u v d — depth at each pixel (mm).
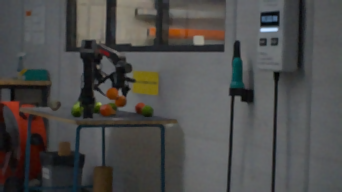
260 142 4180
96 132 6314
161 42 5364
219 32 10070
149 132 5420
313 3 3768
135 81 5623
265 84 4139
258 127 4197
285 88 3976
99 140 6255
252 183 4248
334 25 3629
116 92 4970
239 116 4370
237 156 4387
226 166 4494
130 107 5711
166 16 5369
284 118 3983
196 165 4814
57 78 7191
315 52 3756
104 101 6163
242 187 4339
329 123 3660
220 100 4557
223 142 4525
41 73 7323
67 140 6940
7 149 6641
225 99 4506
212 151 4638
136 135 5615
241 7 4354
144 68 5497
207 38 10015
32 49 7894
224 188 4513
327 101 3674
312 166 3775
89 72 4767
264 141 4146
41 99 7622
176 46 5106
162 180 5000
